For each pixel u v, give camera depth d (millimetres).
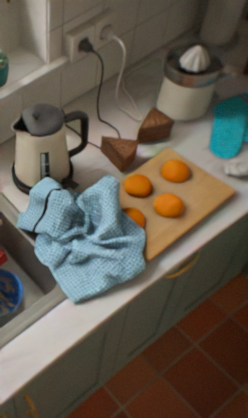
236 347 1991
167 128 1435
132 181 1317
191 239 1252
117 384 1937
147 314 1580
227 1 1568
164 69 1433
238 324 2046
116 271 1171
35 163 1291
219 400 1881
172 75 1400
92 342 1363
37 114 1231
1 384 1073
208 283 1835
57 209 1229
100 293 1168
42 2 1302
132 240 1181
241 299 2108
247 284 2147
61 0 1310
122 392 1919
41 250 1257
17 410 1315
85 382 1641
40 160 1279
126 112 1552
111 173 1406
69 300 1177
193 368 1954
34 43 1432
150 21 1607
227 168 1352
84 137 1342
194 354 1985
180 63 1440
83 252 1189
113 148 1379
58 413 1673
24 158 1302
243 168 1334
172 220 1267
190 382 1924
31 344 1120
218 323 2053
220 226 1268
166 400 1892
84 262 1222
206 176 1344
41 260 1242
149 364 1973
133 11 1522
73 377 1504
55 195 1226
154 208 1290
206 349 1994
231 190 1309
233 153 1400
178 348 2003
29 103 1488
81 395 1709
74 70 1523
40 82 1421
